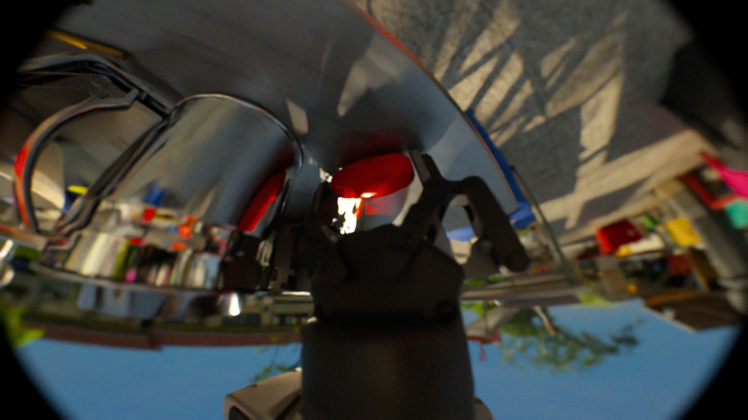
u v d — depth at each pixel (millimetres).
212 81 57
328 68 61
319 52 54
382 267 68
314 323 55
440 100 78
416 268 70
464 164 129
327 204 129
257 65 55
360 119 91
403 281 69
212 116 58
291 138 98
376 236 87
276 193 84
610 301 2287
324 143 109
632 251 3073
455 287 60
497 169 134
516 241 56
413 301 63
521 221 466
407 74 65
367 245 86
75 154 66
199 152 50
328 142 108
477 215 70
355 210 211
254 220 67
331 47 52
